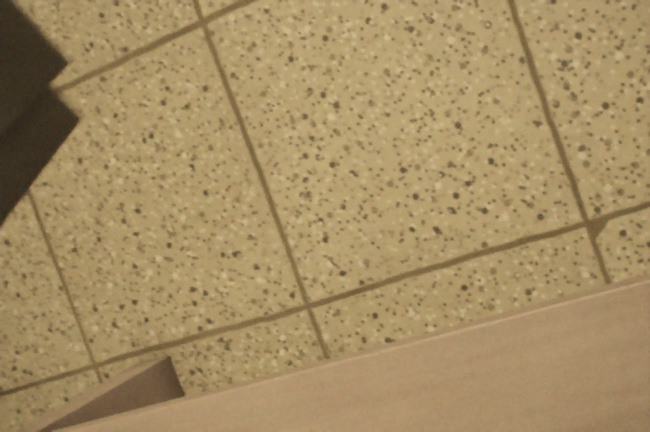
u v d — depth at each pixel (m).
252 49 1.064
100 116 1.161
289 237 1.088
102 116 1.160
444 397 0.780
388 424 0.805
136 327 1.198
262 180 1.089
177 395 1.176
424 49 0.986
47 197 1.216
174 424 0.894
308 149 1.059
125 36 1.127
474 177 0.990
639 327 0.707
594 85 0.926
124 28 1.125
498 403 0.762
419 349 0.781
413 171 1.015
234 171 1.101
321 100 1.042
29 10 1.175
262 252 1.106
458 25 0.968
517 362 0.750
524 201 0.974
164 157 1.135
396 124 1.013
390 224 1.037
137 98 1.136
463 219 1.003
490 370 0.760
